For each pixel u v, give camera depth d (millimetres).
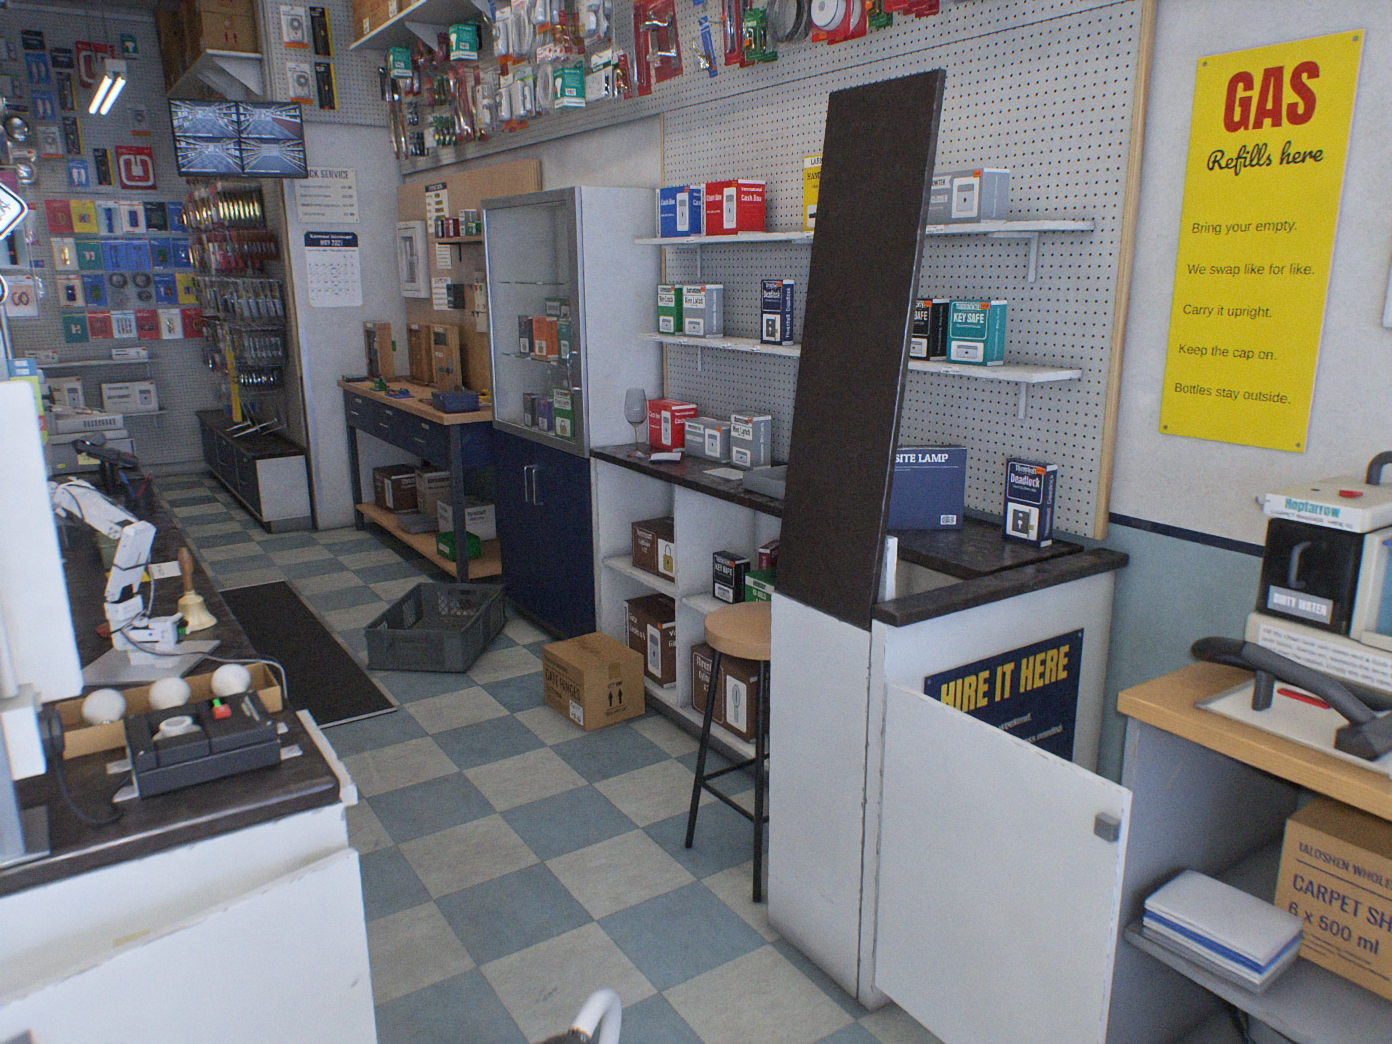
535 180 4445
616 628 3840
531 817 2923
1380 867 1558
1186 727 1558
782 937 2393
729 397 3462
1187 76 2014
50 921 1239
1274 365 1949
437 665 4031
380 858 2729
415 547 5164
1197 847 1842
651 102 3606
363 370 6071
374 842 2805
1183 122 2034
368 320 6027
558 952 2350
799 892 2311
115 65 5424
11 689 1215
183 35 5935
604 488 3688
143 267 7281
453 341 5219
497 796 3040
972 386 2561
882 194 1918
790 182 3036
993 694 2151
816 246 2079
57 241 6997
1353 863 1589
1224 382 2035
